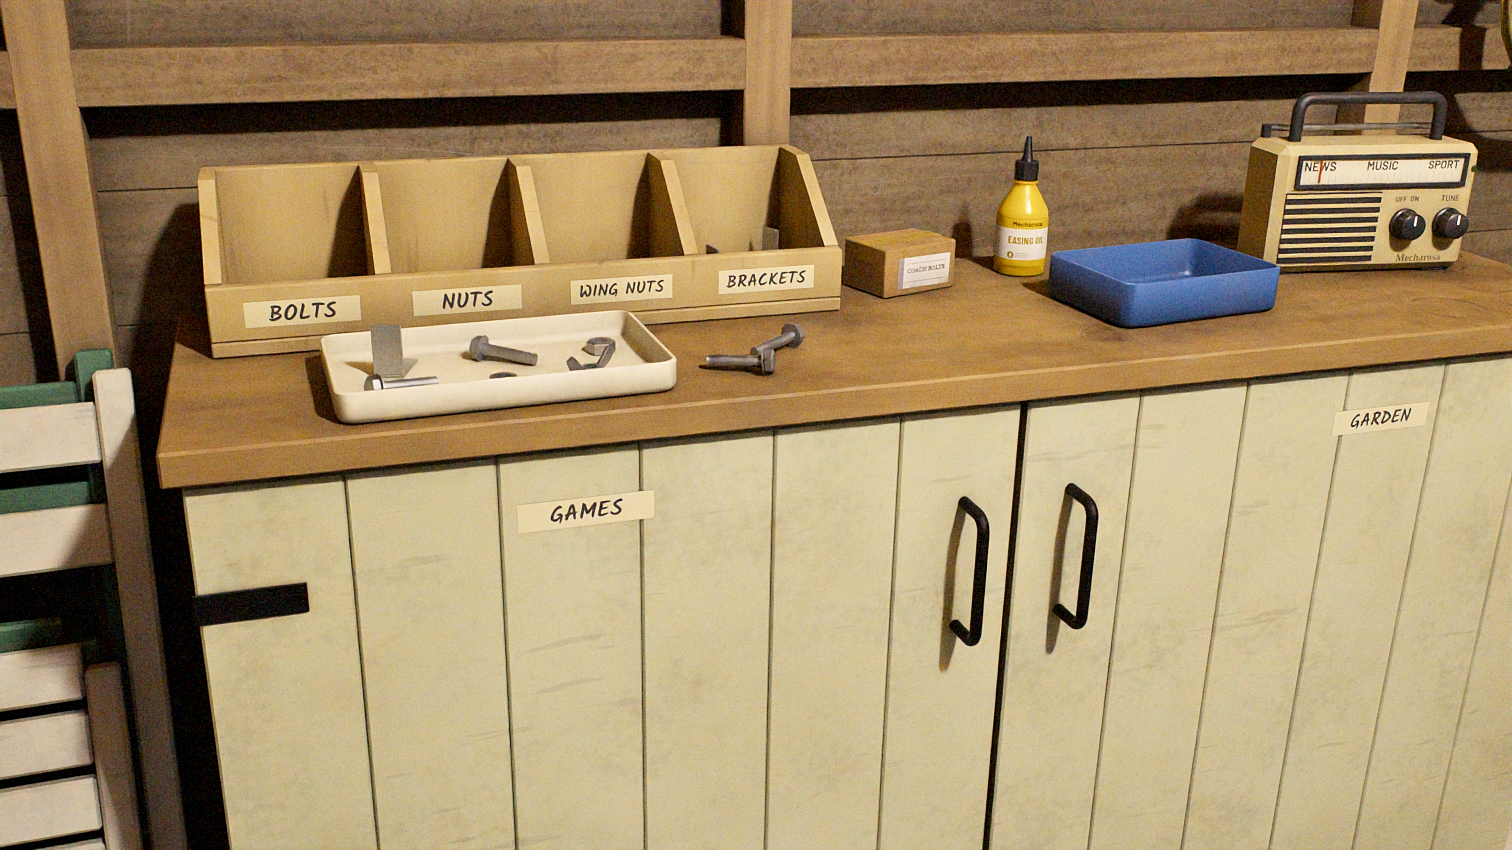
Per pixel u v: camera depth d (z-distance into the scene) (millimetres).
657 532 1054
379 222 1138
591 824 1123
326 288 1093
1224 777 1331
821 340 1159
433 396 970
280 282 1087
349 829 1056
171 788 1212
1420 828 1446
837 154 1400
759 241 1337
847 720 1169
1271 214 1359
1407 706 1378
